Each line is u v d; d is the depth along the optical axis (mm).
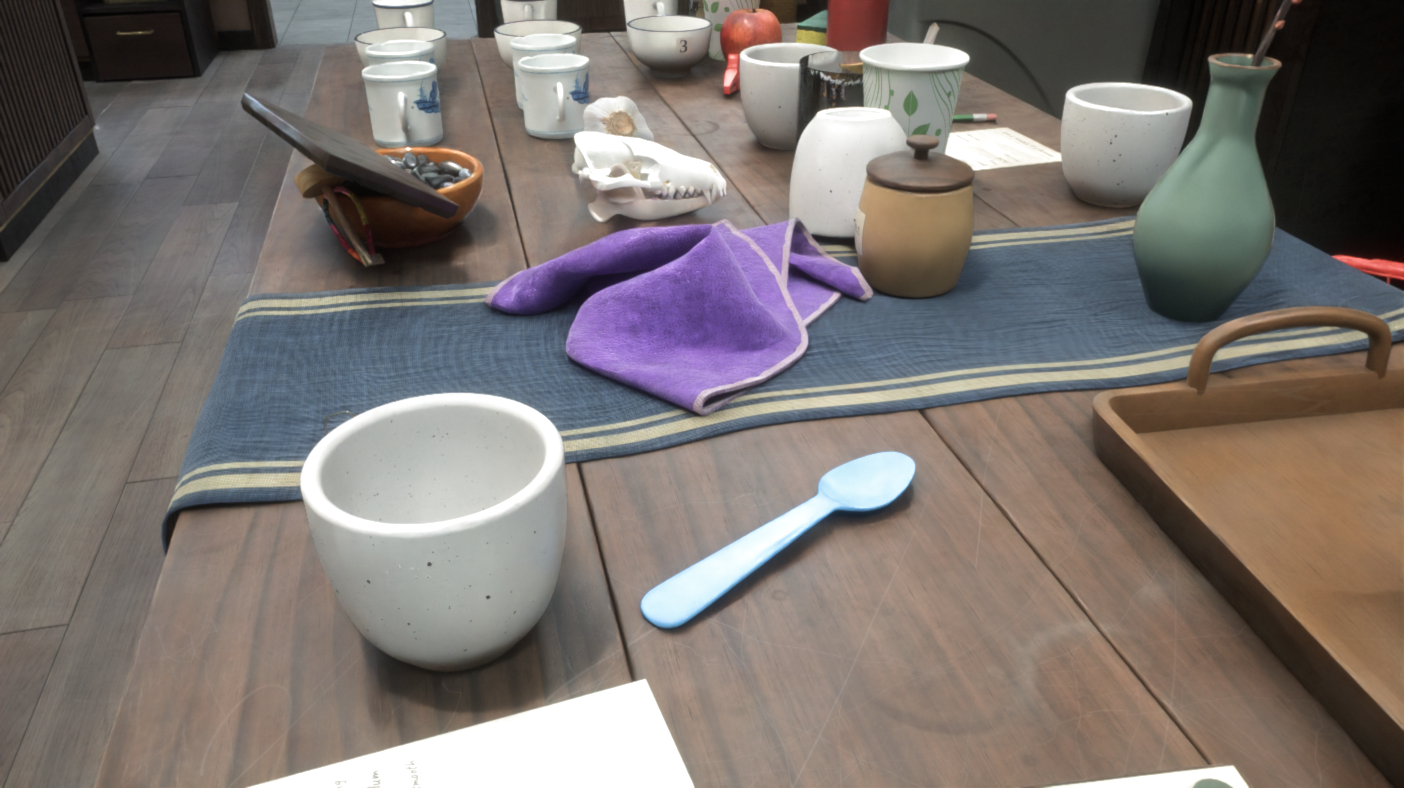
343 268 714
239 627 409
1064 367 588
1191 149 607
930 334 625
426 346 612
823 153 724
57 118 3059
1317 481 484
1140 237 630
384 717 369
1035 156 926
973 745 358
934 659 394
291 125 656
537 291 634
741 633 406
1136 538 457
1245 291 678
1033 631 407
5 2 2781
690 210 791
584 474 500
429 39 1153
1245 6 1900
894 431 533
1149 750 356
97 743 1304
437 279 698
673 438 524
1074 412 549
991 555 447
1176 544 453
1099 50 1843
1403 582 422
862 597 424
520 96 1055
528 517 351
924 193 632
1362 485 481
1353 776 347
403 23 1201
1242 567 404
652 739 343
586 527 464
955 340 618
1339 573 427
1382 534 449
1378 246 2038
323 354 604
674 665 391
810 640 402
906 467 490
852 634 405
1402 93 1877
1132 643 401
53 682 1393
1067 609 417
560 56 994
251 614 415
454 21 5318
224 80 4253
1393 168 1954
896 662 392
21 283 2515
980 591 427
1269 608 392
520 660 393
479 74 1213
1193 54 2045
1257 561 402
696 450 518
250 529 463
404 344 615
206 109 3871
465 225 784
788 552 449
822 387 569
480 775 330
